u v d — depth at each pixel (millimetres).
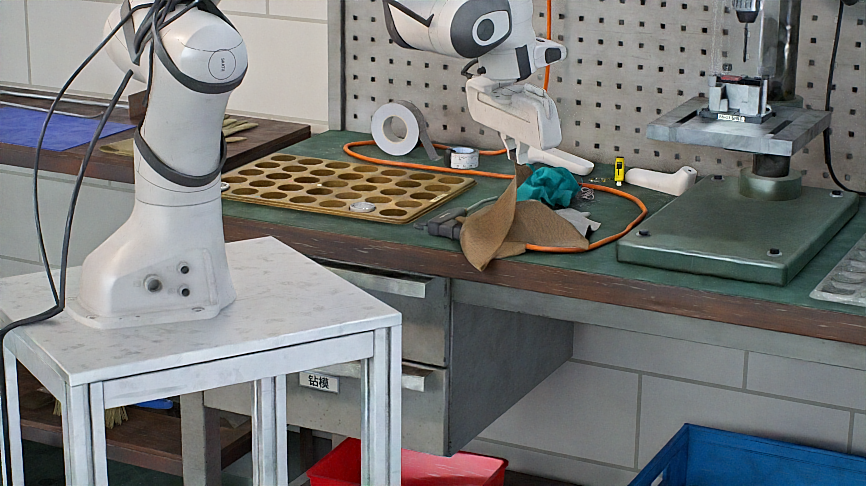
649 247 2575
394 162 3130
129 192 3708
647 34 3062
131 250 2224
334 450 3196
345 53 3344
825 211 2749
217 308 2254
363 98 3353
